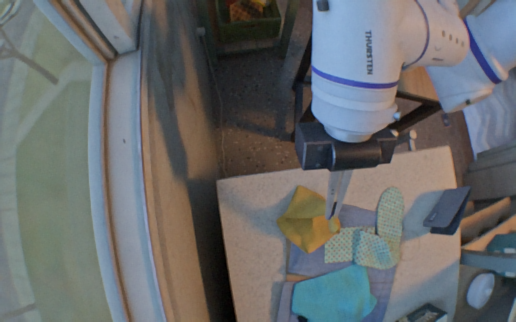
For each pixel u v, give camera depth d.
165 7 0.478
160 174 0.375
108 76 0.352
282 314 0.467
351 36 0.219
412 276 0.487
